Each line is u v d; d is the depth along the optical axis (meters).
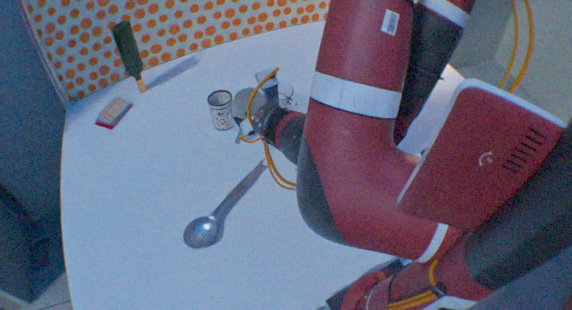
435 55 0.390
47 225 1.517
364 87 0.289
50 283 1.290
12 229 1.296
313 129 0.332
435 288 0.284
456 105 0.163
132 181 0.827
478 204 0.220
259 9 1.186
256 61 1.154
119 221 0.749
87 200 0.784
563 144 0.127
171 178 0.833
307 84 1.066
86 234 0.719
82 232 0.721
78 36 0.863
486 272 0.218
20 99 0.948
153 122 0.966
